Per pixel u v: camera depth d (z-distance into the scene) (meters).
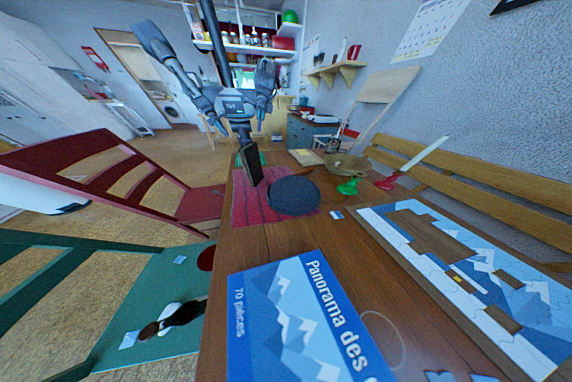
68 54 2.331
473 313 0.209
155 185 1.533
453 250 0.299
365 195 0.465
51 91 1.863
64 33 2.151
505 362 0.171
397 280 0.249
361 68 0.991
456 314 0.208
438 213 0.394
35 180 0.303
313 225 0.349
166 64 0.405
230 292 0.192
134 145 2.634
